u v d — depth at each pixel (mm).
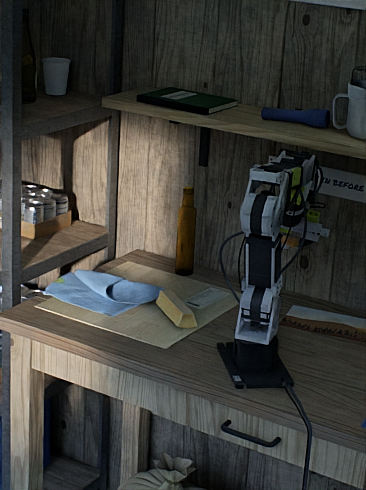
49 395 2997
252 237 2267
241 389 2291
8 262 2726
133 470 3197
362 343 2544
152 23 2862
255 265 2303
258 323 2349
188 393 2334
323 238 2757
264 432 2286
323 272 2783
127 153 3018
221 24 2753
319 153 2700
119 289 2745
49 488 3257
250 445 2315
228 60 2769
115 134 2983
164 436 3218
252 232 2229
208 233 2942
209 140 2864
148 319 2600
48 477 3314
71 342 2477
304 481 2210
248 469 3081
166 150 2945
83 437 3399
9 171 2643
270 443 2243
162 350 2450
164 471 2810
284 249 2827
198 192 2925
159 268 2932
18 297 2773
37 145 3186
